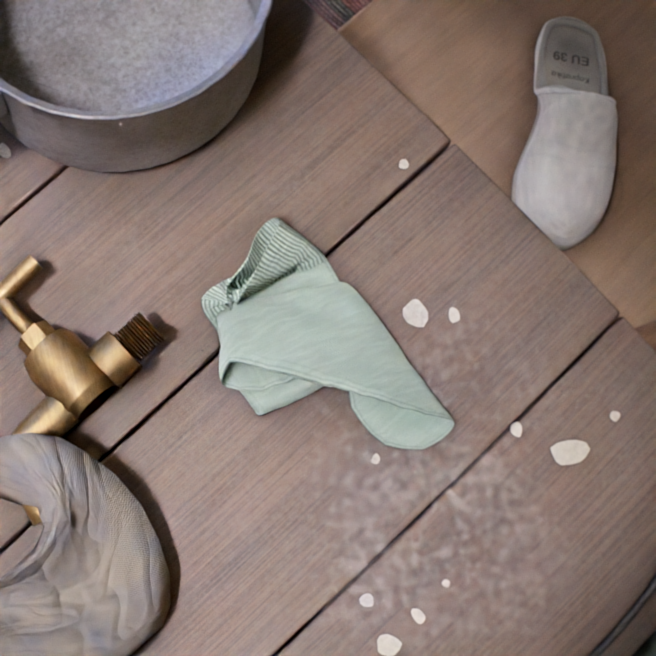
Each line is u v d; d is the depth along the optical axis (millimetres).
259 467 588
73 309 602
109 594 547
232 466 588
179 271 604
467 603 577
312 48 624
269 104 619
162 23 622
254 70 593
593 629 575
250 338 568
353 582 580
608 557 580
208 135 599
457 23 990
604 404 593
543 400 593
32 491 549
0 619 542
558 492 586
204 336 599
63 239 608
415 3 993
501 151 971
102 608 544
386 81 621
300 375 563
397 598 578
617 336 598
